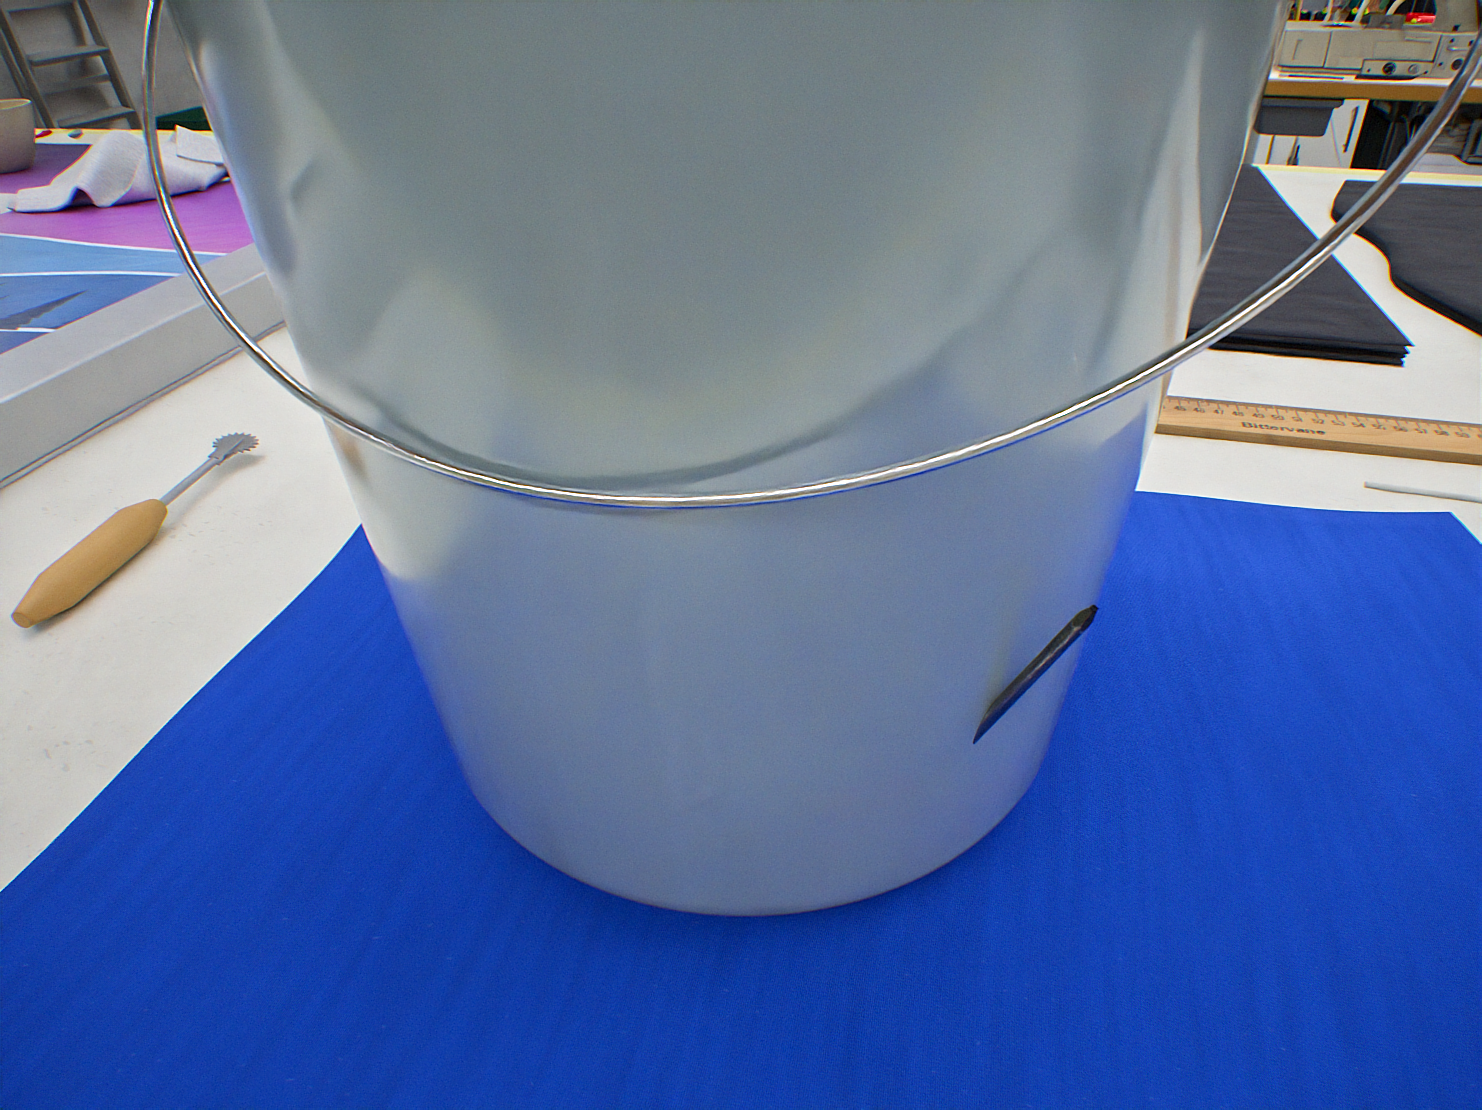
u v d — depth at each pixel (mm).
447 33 134
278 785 315
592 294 154
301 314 194
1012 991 251
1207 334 156
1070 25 138
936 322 160
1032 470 190
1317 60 2300
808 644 199
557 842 261
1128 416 204
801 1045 240
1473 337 619
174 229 218
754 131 137
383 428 194
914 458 162
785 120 136
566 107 137
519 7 130
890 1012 247
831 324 156
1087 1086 229
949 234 151
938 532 189
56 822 304
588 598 195
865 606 195
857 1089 230
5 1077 235
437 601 222
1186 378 571
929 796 244
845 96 135
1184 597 391
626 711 214
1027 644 228
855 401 166
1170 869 281
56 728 340
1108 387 157
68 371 515
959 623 208
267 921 272
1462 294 661
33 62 3658
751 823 234
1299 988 249
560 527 186
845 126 138
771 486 167
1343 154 3846
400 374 179
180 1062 238
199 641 380
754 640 197
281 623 388
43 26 3816
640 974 257
